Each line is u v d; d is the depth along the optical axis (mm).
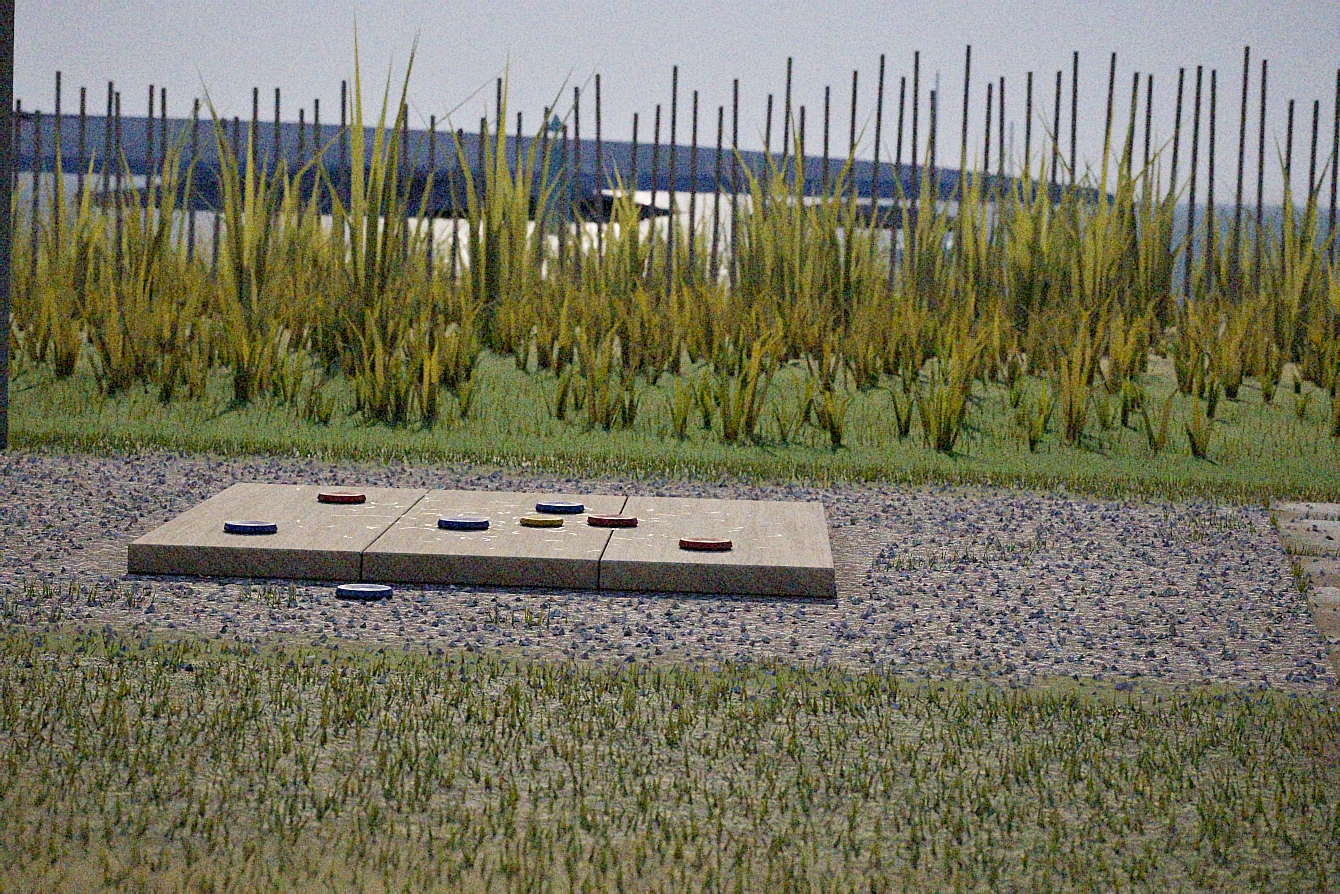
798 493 4501
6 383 4849
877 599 3403
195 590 3301
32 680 2696
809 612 3282
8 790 2217
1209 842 2174
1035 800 2305
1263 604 3464
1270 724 2672
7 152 4812
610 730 2541
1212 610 3400
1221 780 2407
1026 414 5766
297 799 2222
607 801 2250
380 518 3744
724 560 3435
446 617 3159
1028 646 3086
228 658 2844
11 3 4802
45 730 2461
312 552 3414
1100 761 2472
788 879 2016
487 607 3204
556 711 2623
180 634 2981
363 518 3738
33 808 2163
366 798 2234
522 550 3468
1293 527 4292
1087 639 3148
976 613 3315
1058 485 4801
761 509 3987
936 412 5862
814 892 1981
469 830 2136
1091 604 3418
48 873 1962
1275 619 3328
